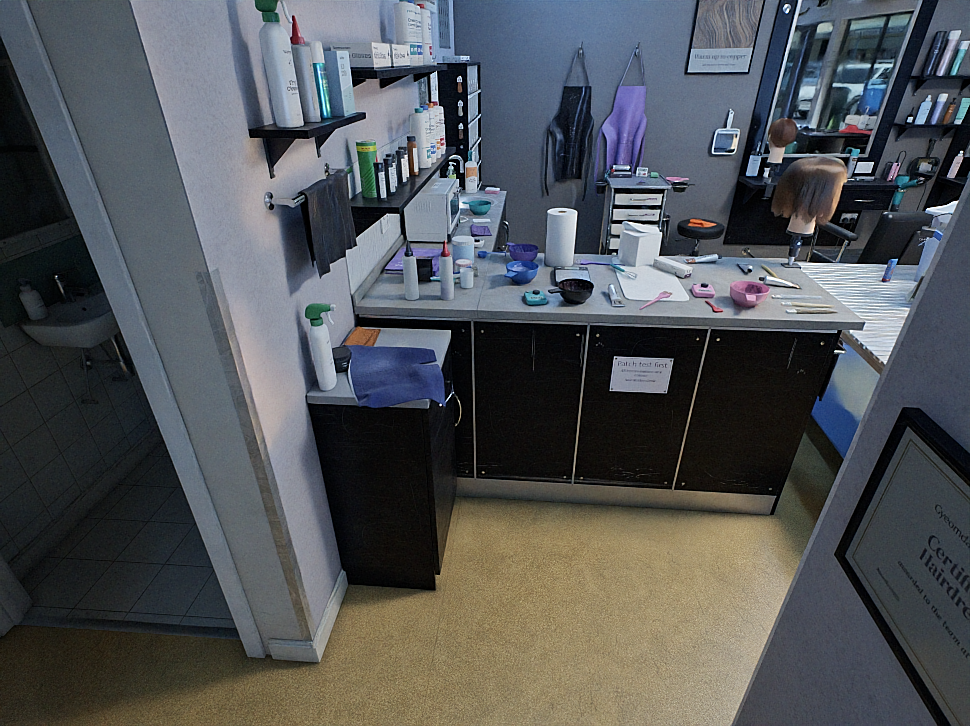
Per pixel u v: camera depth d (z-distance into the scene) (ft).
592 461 7.099
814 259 11.451
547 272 7.190
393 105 7.687
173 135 3.074
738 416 6.548
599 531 7.070
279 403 4.499
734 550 6.801
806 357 6.074
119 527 7.178
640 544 6.882
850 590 2.301
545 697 5.251
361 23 6.198
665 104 13.142
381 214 5.829
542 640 5.757
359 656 5.614
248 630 5.372
